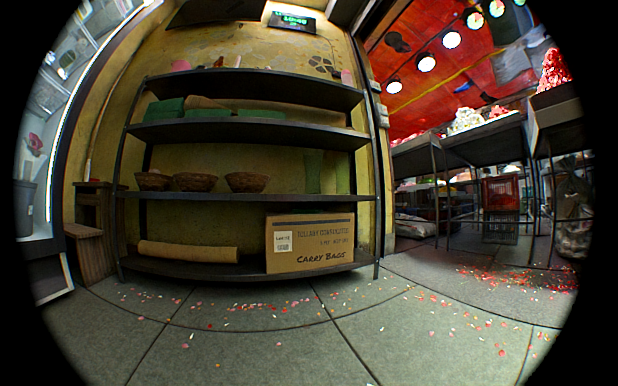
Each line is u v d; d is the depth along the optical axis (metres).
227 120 0.517
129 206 0.533
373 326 0.331
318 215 0.592
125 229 0.509
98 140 0.437
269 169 0.778
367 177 0.940
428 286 0.465
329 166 0.872
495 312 0.144
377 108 1.001
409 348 0.209
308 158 0.841
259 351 0.252
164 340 0.183
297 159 0.823
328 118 0.902
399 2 0.645
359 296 0.510
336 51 1.004
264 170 0.770
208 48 0.713
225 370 0.170
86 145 0.344
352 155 0.913
